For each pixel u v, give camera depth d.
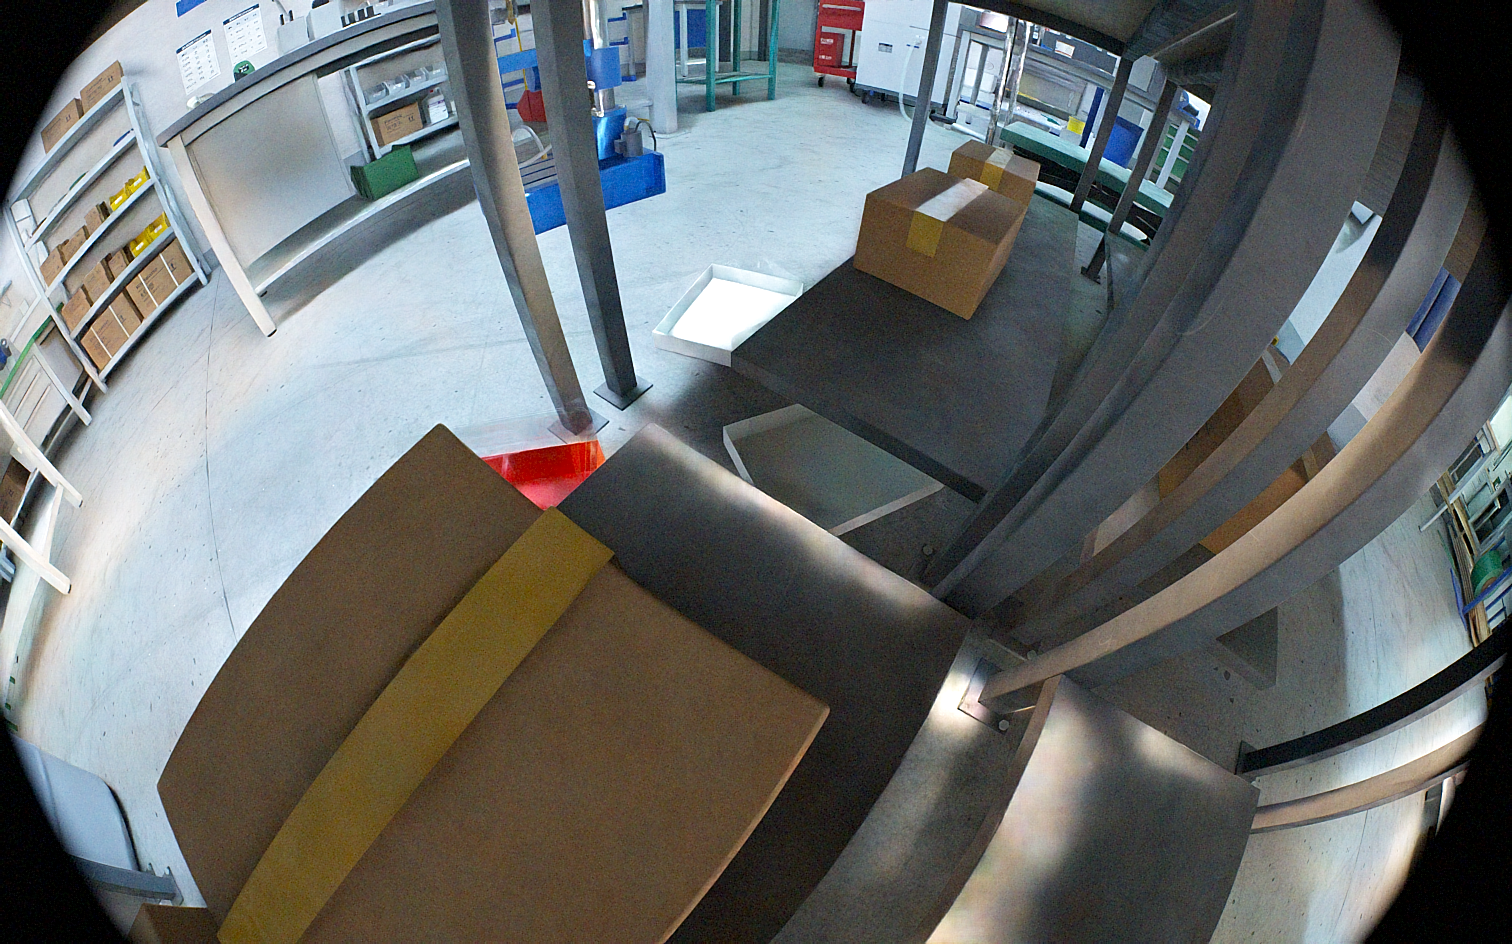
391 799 0.131
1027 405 0.545
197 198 0.514
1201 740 0.401
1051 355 0.618
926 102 1.167
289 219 0.867
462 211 1.394
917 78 2.373
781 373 0.559
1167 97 0.653
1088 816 0.252
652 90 1.754
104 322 0.779
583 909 0.119
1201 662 0.480
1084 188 1.040
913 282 0.671
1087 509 0.225
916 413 0.526
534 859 0.130
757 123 2.091
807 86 3.243
